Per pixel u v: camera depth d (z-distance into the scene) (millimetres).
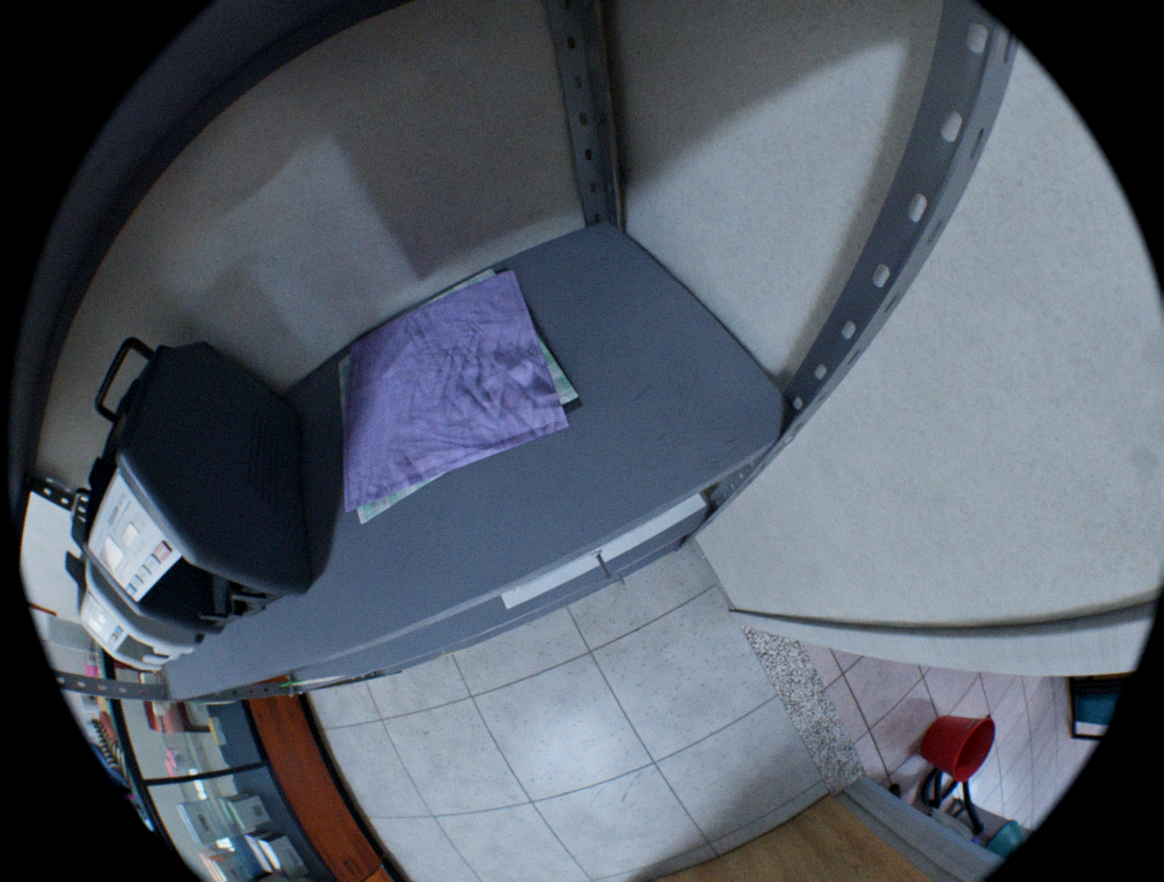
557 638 988
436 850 612
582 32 184
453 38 154
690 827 640
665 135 258
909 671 730
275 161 164
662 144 271
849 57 71
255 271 239
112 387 148
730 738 780
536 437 294
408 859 569
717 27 116
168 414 132
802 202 183
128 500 92
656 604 1001
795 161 163
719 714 823
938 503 178
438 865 571
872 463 243
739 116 173
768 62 115
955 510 162
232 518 179
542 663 957
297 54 83
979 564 142
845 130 114
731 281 319
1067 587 59
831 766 650
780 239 226
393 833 634
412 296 401
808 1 55
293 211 220
